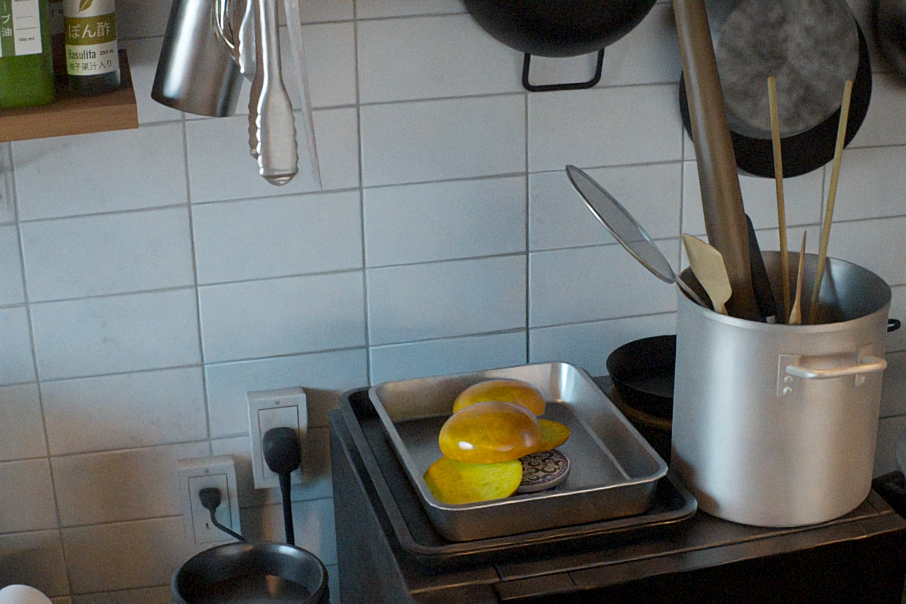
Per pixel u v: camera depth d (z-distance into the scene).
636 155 1.815
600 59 1.741
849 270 1.470
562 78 1.759
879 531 1.379
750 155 1.791
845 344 1.329
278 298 1.766
